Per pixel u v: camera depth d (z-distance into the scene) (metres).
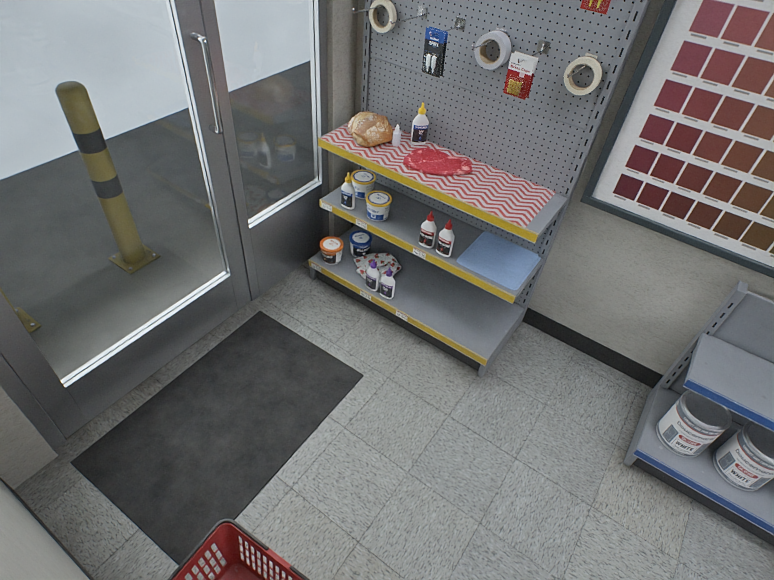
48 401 1.702
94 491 1.724
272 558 1.412
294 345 2.234
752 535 1.784
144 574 1.557
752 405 1.599
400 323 2.339
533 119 1.803
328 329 2.322
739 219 1.613
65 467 1.776
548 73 1.685
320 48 2.003
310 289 2.501
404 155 2.022
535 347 2.336
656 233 1.825
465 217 2.235
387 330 2.344
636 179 1.732
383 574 1.605
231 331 2.271
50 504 1.684
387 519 1.728
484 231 2.204
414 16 1.852
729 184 1.574
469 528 1.727
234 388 2.052
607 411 2.112
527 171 1.931
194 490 1.746
